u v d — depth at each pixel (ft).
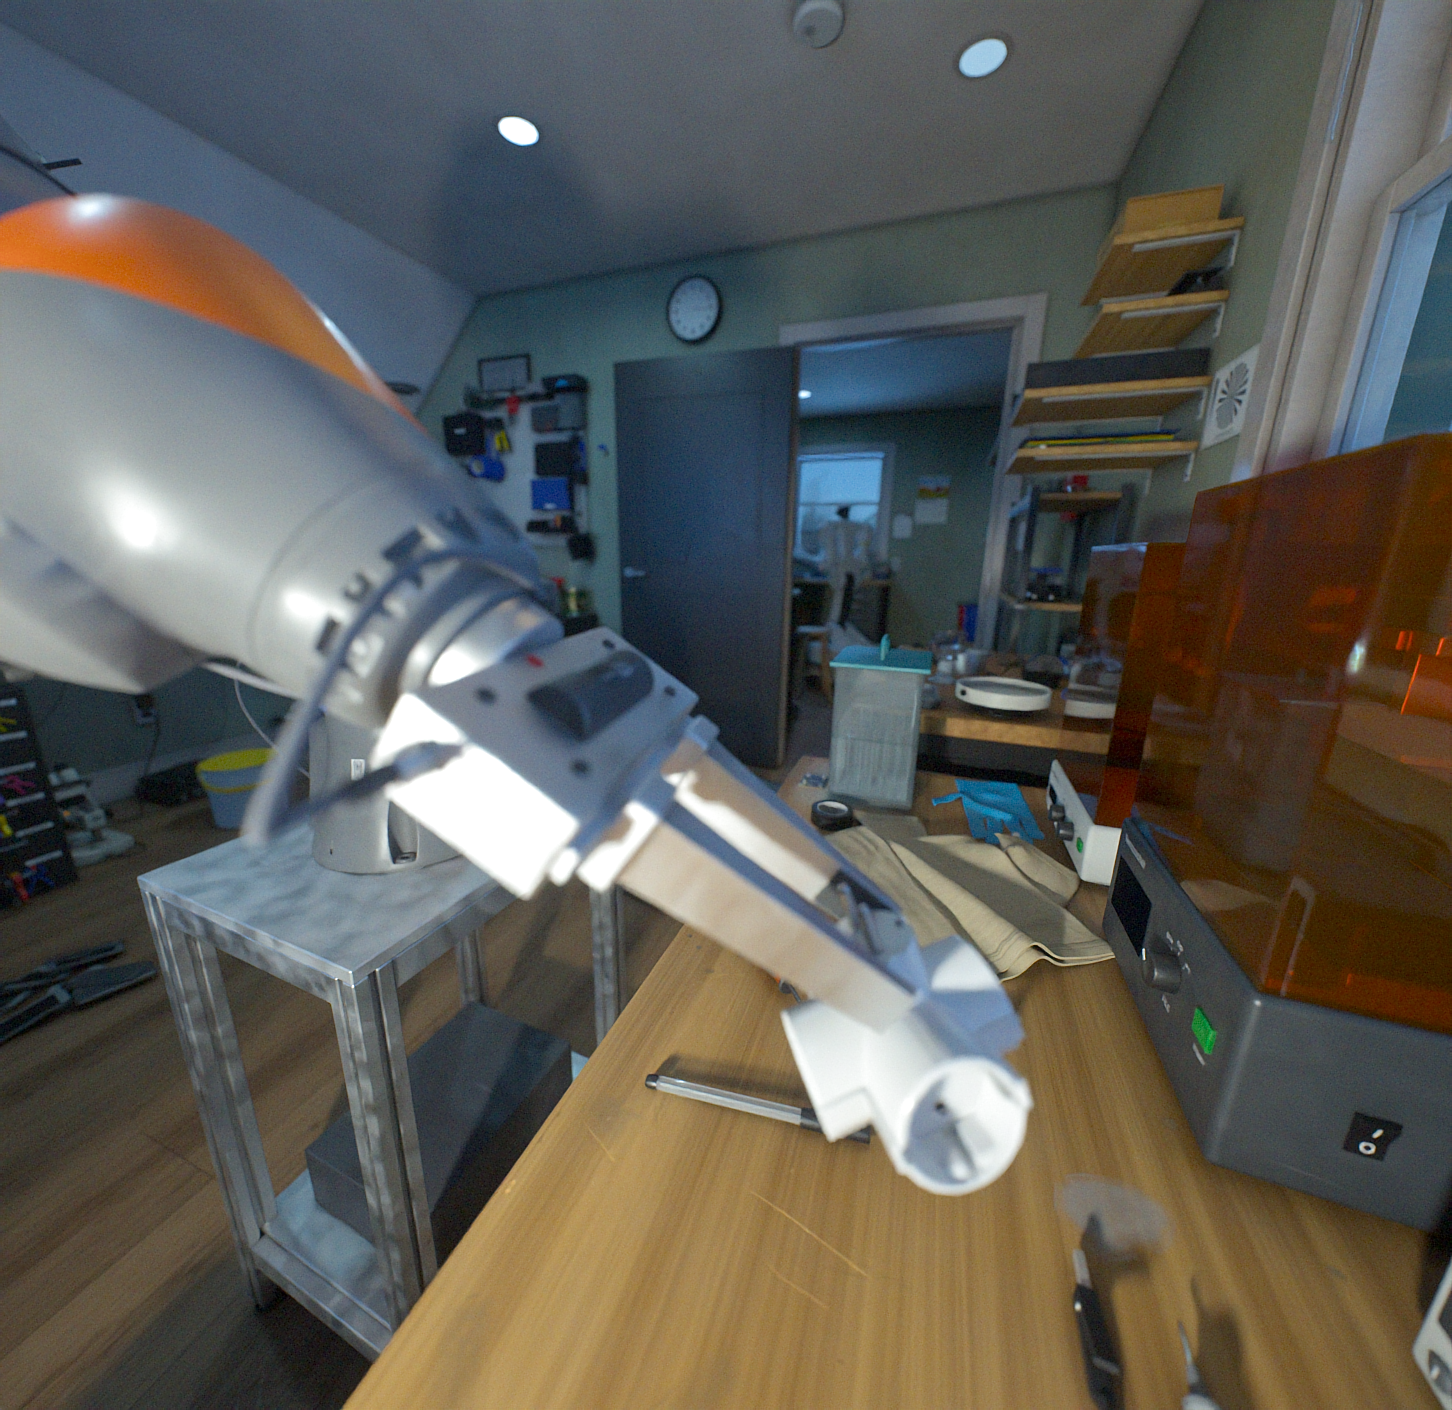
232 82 5.415
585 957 5.079
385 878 2.165
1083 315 6.974
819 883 0.771
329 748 2.258
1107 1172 1.059
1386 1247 0.950
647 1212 0.981
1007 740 2.952
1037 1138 1.119
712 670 9.556
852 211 7.251
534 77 5.296
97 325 0.502
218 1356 2.533
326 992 1.777
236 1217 2.522
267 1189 2.599
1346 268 2.589
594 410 9.567
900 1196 1.013
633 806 0.550
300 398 0.571
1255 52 3.500
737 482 8.718
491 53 5.049
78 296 0.504
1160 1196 1.021
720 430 8.620
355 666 0.577
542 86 5.396
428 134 6.044
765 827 0.766
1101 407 4.197
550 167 6.527
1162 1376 0.794
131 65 5.243
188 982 2.230
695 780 0.769
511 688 0.583
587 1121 1.137
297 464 0.548
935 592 17.737
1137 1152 1.096
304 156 6.417
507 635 0.628
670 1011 1.415
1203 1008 1.103
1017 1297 0.877
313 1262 2.481
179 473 0.520
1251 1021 0.968
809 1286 0.886
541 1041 3.237
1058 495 4.966
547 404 9.777
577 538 9.880
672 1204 0.994
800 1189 1.021
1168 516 4.090
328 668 0.395
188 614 0.578
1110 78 5.193
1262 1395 0.778
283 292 0.643
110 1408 2.374
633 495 9.285
